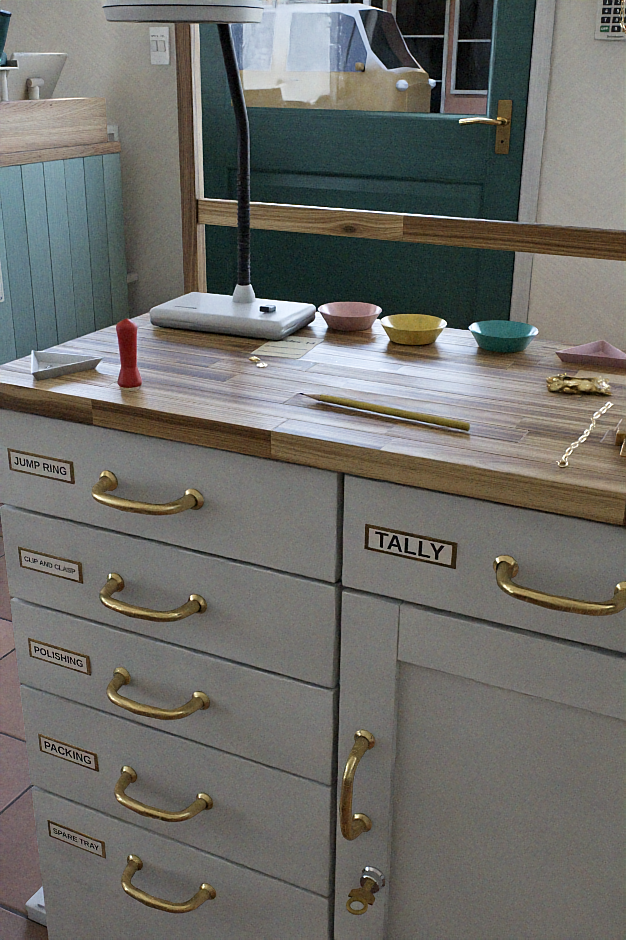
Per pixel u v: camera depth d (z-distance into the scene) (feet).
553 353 3.625
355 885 3.347
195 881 3.695
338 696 3.169
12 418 3.334
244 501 3.027
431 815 3.141
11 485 3.439
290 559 3.022
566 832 2.941
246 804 3.447
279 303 3.966
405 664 2.996
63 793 3.865
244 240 3.901
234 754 3.413
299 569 3.020
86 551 3.386
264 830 3.450
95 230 11.303
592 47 9.266
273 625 3.135
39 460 3.336
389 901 3.339
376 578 2.909
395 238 3.826
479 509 2.692
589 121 9.485
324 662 3.094
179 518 3.160
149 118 11.527
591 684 2.717
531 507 2.585
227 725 3.364
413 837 3.203
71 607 3.507
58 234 10.763
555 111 9.588
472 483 2.636
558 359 3.553
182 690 3.402
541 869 3.024
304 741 3.237
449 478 2.661
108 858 3.874
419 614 2.886
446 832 3.137
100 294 11.580
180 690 3.406
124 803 3.507
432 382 3.290
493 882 3.121
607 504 2.493
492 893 3.137
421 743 3.066
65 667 3.617
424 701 3.010
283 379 3.307
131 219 12.083
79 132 10.797
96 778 3.750
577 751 2.835
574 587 2.645
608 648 2.660
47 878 4.090
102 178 11.256
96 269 11.438
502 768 2.966
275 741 3.292
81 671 3.587
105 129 11.170
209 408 3.030
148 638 3.404
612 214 9.667
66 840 3.945
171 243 11.947
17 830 5.586
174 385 3.238
